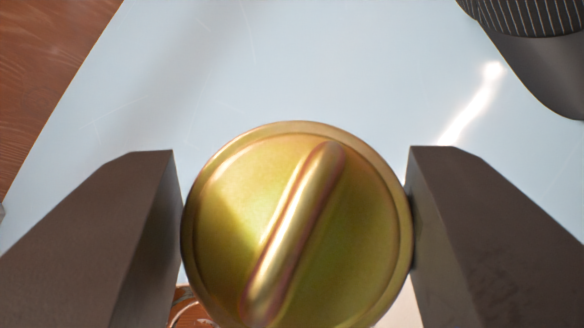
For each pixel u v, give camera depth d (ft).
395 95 1.487
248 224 0.317
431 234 0.275
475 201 0.270
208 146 1.871
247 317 0.281
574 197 1.123
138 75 2.259
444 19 1.458
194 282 0.321
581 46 1.105
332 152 0.293
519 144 1.238
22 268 0.233
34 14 2.243
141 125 2.140
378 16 1.598
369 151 0.328
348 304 0.305
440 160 0.308
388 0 1.593
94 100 2.422
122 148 2.175
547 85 1.185
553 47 1.146
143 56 2.280
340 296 0.305
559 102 1.170
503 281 0.216
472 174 0.294
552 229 0.246
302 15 1.787
